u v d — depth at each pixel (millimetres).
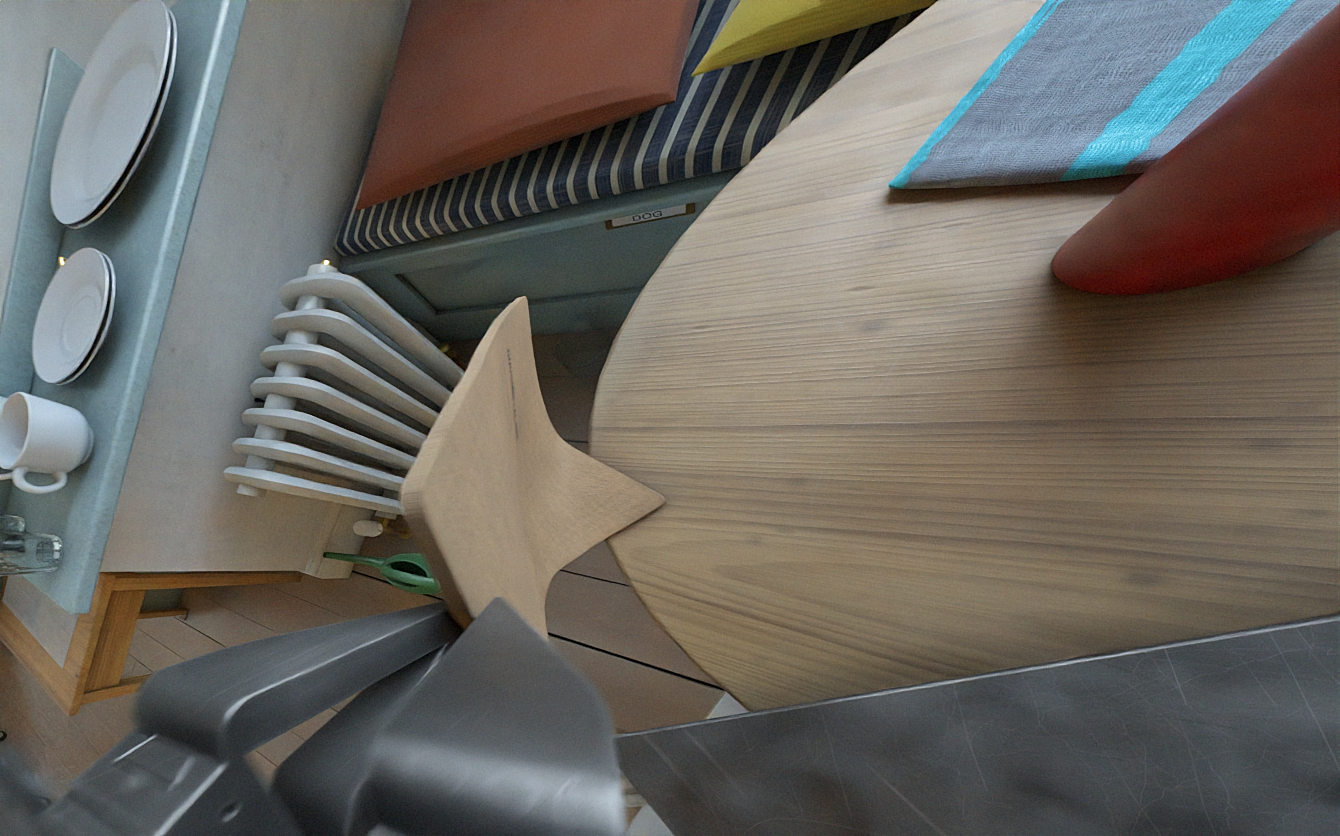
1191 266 171
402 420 955
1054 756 184
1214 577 178
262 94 636
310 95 683
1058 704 185
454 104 548
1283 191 139
